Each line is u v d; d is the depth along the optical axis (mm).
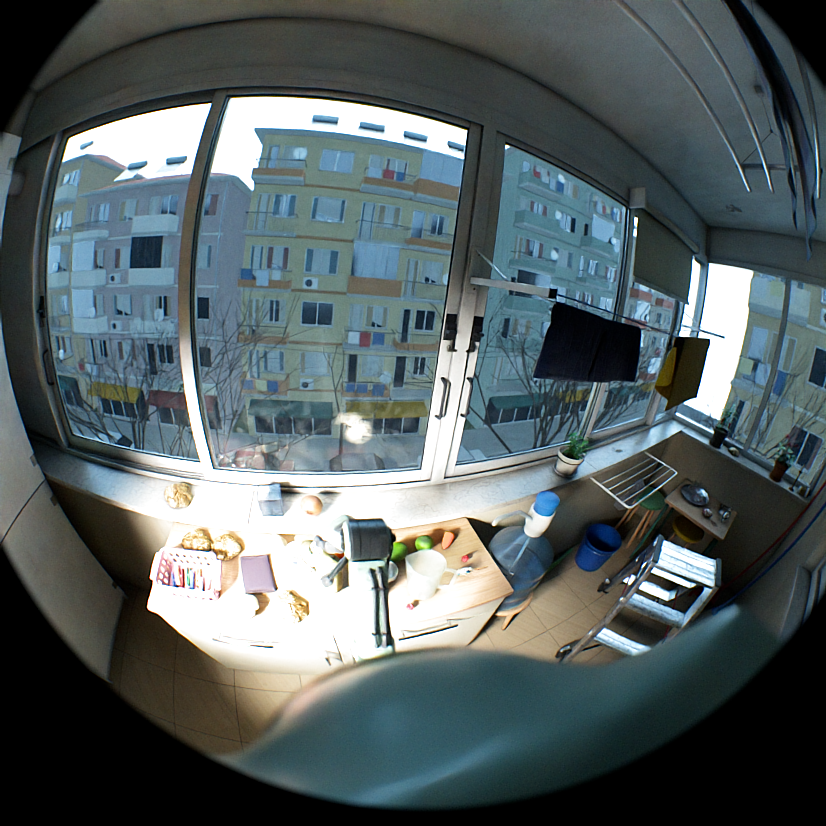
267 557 668
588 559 1350
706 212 1268
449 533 909
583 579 1295
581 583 1264
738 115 370
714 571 519
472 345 931
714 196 1020
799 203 453
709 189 986
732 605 529
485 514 1095
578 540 1606
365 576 325
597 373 927
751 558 656
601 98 743
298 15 454
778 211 665
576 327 790
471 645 907
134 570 585
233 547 638
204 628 364
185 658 384
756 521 766
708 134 589
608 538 1468
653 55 387
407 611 598
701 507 1097
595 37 434
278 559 685
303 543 645
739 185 755
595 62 552
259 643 438
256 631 406
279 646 464
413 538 908
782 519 554
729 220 1169
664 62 388
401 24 556
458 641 767
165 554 495
